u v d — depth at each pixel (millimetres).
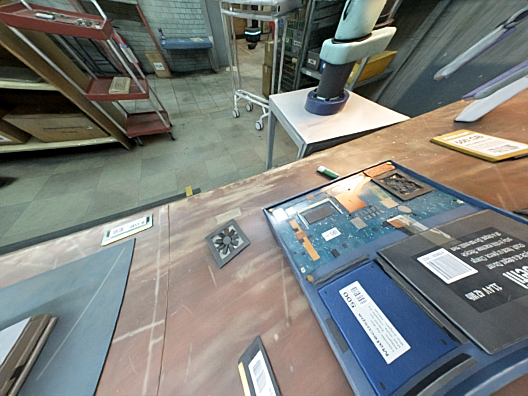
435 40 1165
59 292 222
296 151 1565
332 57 497
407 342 167
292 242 229
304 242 227
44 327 197
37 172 1436
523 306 191
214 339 182
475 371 168
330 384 165
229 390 164
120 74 3099
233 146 1665
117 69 2937
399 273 203
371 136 422
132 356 182
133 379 174
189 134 1845
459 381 164
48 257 252
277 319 188
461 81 1119
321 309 183
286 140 1704
